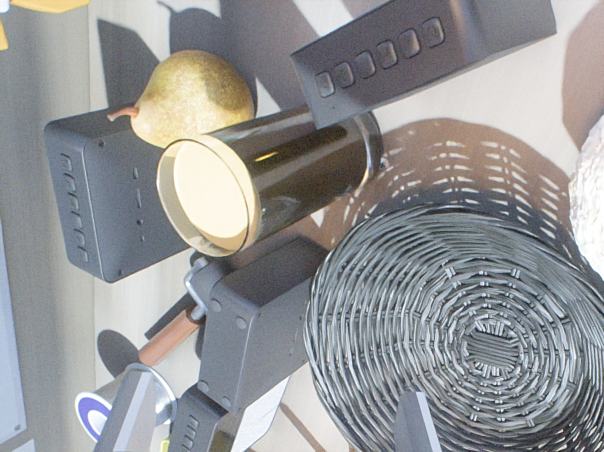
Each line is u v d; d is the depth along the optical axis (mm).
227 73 463
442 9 307
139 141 495
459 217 403
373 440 562
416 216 418
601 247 340
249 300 472
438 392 568
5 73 503
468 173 459
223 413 559
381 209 505
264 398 622
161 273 652
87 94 574
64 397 777
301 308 532
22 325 659
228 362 505
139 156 500
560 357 496
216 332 494
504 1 330
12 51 498
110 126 476
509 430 557
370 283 499
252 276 489
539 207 450
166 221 552
